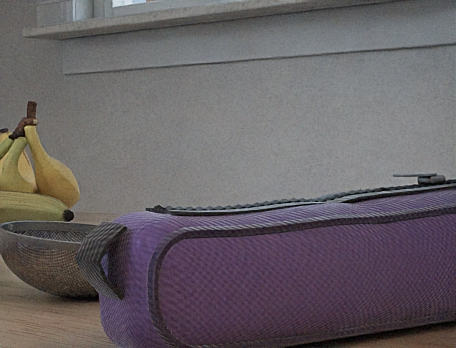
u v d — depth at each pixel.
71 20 1.778
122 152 1.746
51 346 0.353
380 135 1.399
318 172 1.476
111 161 1.767
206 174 1.622
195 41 1.587
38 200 0.791
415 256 0.351
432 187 0.387
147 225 0.312
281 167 1.520
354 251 0.337
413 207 0.365
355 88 1.417
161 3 1.702
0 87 1.952
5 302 0.452
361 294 0.338
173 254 0.306
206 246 0.312
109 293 0.317
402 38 1.343
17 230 0.485
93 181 1.805
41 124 1.883
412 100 1.359
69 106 1.824
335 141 1.449
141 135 1.710
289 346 0.349
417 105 1.355
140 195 1.729
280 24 1.474
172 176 1.673
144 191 1.721
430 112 1.343
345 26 1.400
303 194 1.498
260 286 0.319
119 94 1.734
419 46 1.331
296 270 0.325
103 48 1.729
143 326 0.310
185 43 1.602
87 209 1.824
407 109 1.366
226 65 1.568
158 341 0.310
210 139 1.608
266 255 0.321
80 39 1.765
